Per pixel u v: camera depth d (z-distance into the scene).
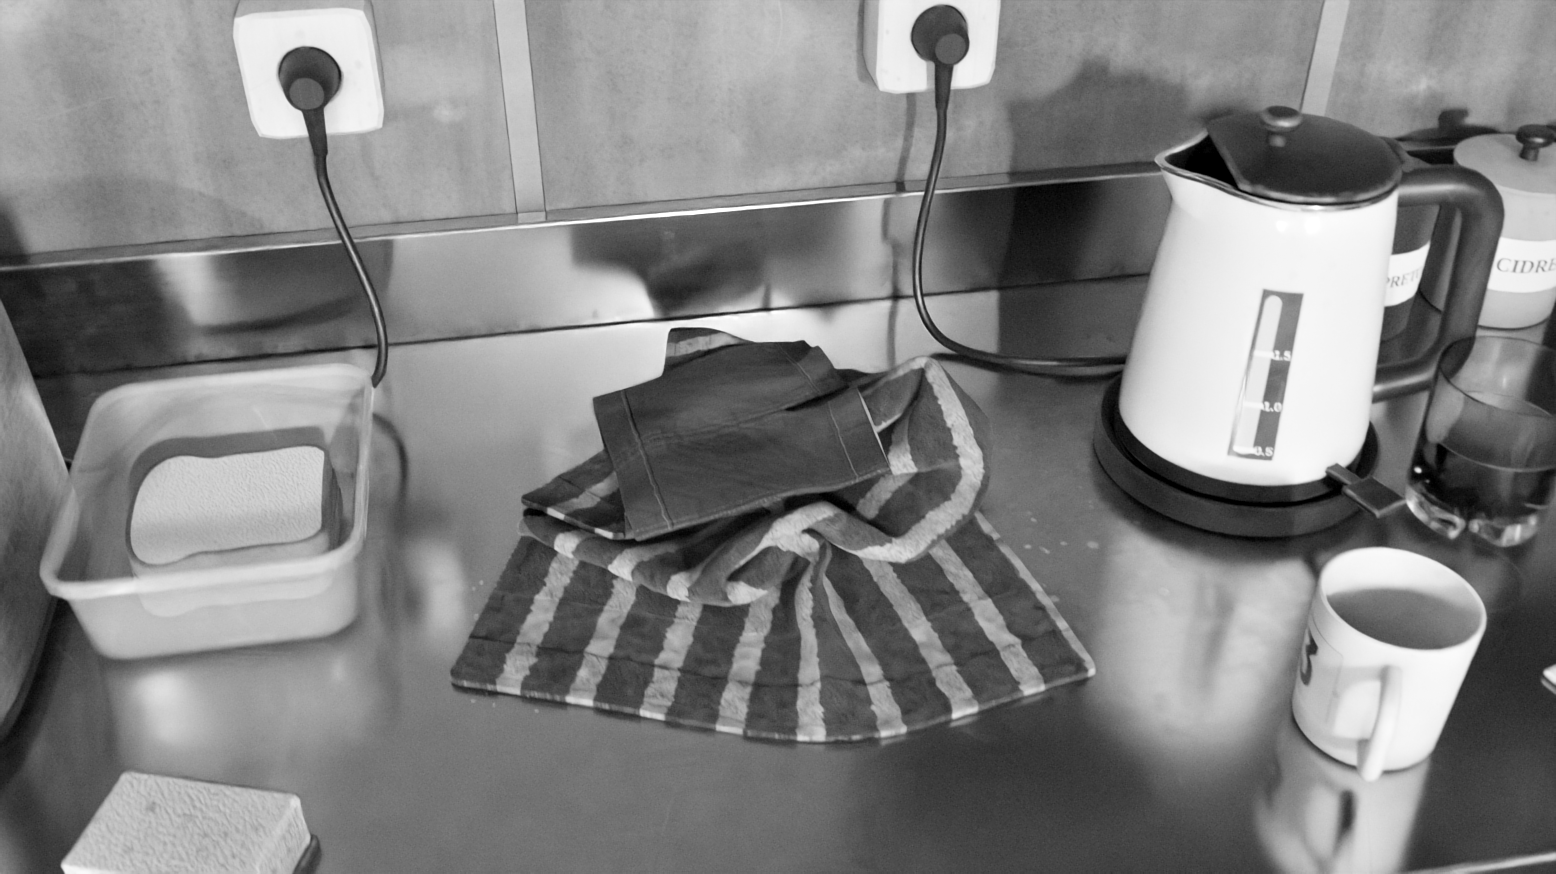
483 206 1.098
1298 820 0.764
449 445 1.024
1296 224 0.850
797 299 1.165
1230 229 0.869
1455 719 0.819
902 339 1.132
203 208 1.061
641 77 1.063
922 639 0.863
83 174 1.032
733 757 0.798
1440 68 1.172
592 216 1.097
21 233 1.049
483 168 1.081
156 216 1.058
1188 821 0.763
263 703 0.830
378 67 0.993
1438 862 0.742
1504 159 1.108
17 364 0.871
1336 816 0.766
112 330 1.079
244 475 0.926
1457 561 0.925
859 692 0.823
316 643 0.868
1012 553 0.924
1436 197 0.892
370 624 0.881
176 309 1.078
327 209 1.078
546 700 0.832
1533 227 1.091
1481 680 0.843
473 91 1.047
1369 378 0.928
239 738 0.809
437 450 1.019
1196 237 0.890
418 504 0.972
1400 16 1.140
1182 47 1.123
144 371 1.098
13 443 0.845
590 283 1.125
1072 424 1.043
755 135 1.104
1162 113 1.152
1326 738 0.791
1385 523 0.955
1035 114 1.133
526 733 0.812
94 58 0.989
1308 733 0.802
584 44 1.042
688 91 1.075
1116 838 0.755
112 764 0.795
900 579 0.905
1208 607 0.892
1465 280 0.928
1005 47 1.098
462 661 0.849
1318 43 1.138
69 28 0.975
